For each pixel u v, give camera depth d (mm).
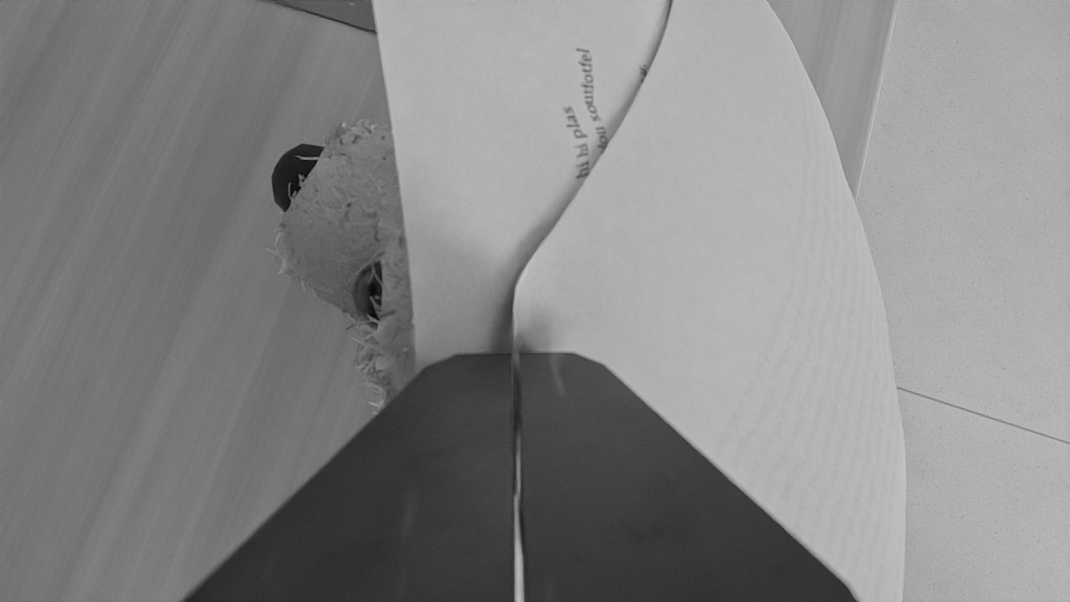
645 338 127
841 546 145
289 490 250
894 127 1108
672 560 72
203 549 244
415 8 114
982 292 1067
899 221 1077
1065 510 1013
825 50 302
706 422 132
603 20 134
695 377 131
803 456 143
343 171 170
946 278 1066
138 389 252
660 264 128
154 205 265
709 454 132
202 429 252
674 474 87
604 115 129
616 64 133
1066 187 1113
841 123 296
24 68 271
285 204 176
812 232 161
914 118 1114
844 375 156
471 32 119
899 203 1083
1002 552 993
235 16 283
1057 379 1050
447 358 118
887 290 1054
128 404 251
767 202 150
